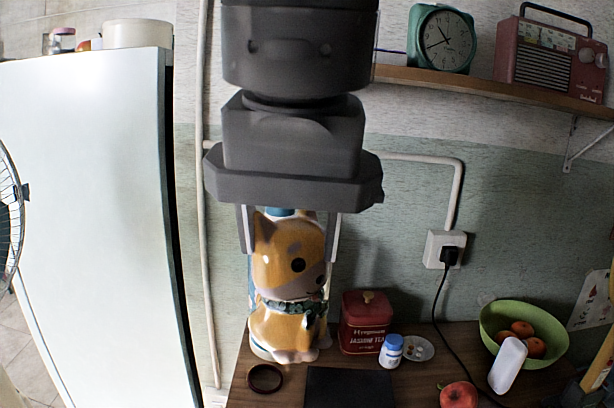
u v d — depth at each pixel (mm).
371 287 757
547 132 652
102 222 720
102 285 774
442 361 655
